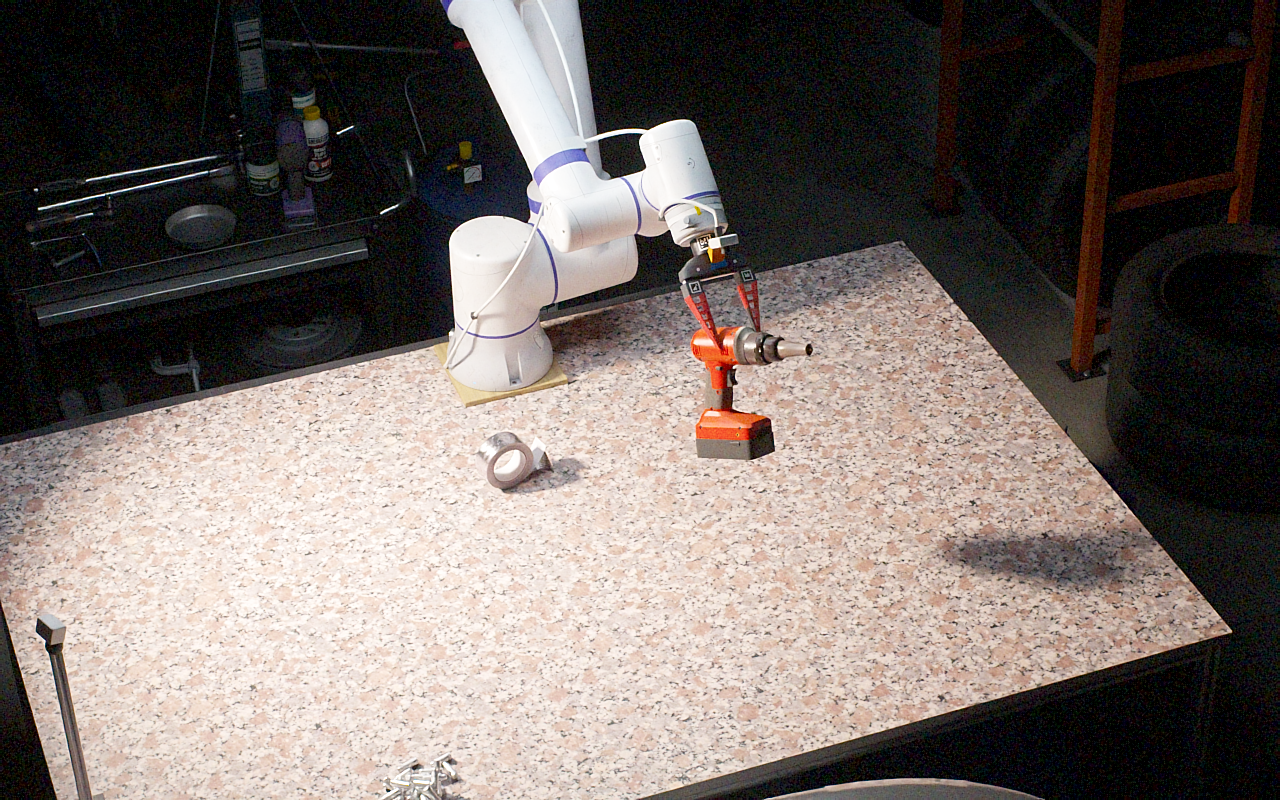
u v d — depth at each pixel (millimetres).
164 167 5883
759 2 8049
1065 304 6851
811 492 4803
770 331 5210
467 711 4364
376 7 8238
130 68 7859
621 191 4562
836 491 4804
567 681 4416
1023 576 4602
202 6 7688
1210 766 5493
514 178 5927
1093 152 6242
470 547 4702
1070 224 6418
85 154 7257
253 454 4934
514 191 5912
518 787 4220
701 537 4709
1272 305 6400
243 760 4284
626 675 4425
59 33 7665
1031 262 6790
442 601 4587
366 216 5732
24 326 5513
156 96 7742
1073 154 6310
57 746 4319
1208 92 6344
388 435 4970
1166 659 4453
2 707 5726
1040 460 4861
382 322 5811
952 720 4350
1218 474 6086
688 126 4497
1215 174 6736
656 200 4538
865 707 4348
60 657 3985
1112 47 6067
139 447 4959
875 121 7610
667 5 8200
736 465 4872
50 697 4414
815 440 4926
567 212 4523
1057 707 5648
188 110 7759
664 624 4525
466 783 4230
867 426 4957
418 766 4263
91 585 4643
